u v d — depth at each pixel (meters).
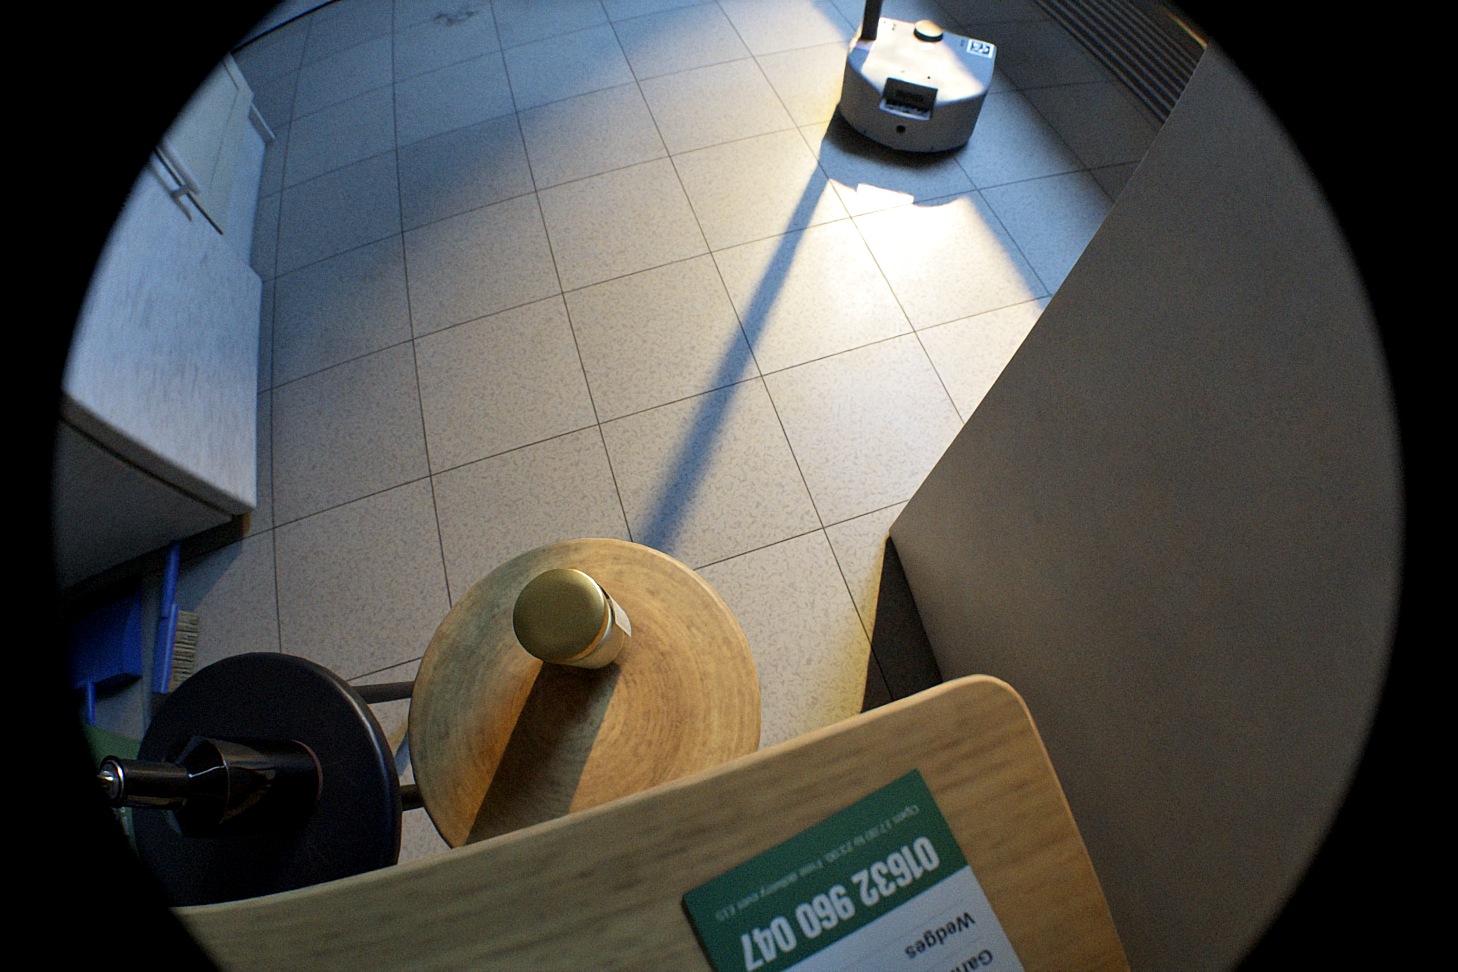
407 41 1.606
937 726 0.226
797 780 0.221
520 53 1.545
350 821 0.475
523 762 0.493
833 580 1.004
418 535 1.044
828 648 0.965
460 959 0.199
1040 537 0.578
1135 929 0.521
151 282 0.837
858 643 0.967
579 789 0.485
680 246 1.264
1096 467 0.471
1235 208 0.287
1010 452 0.596
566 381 1.150
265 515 1.063
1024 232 1.272
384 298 1.236
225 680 0.517
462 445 1.105
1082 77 1.491
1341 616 0.277
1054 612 0.581
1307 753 0.309
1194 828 0.425
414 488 1.076
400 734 0.925
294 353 1.193
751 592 0.999
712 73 1.482
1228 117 0.268
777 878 0.208
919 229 1.274
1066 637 0.569
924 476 1.068
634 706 0.508
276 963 0.195
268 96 1.558
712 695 0.510
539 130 1.415
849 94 1.307
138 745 0.844
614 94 1.459
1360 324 0.230
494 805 0.481
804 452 1.088
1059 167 1.350
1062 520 0.535
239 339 1.083
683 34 1.554
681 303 1.210
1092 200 1.311
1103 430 0.453
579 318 1.202
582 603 0.423
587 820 0.217
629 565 0.552
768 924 0.202
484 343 1.186
